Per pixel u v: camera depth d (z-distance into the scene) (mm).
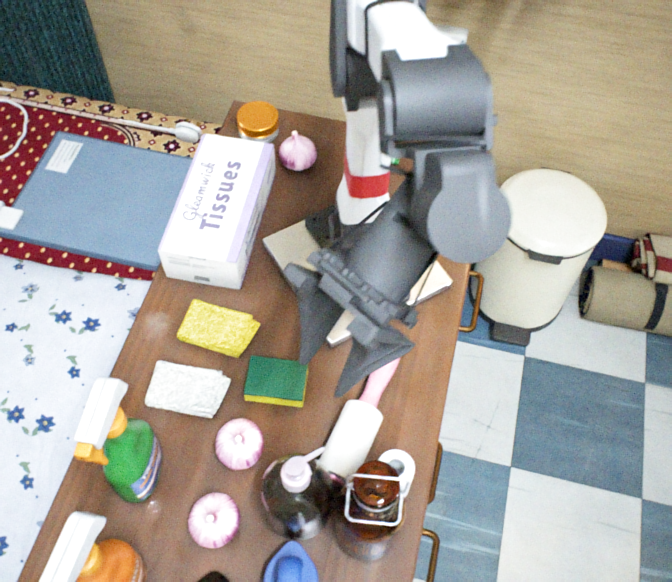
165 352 1042
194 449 968
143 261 1509
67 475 948
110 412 768
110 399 765
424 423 990
